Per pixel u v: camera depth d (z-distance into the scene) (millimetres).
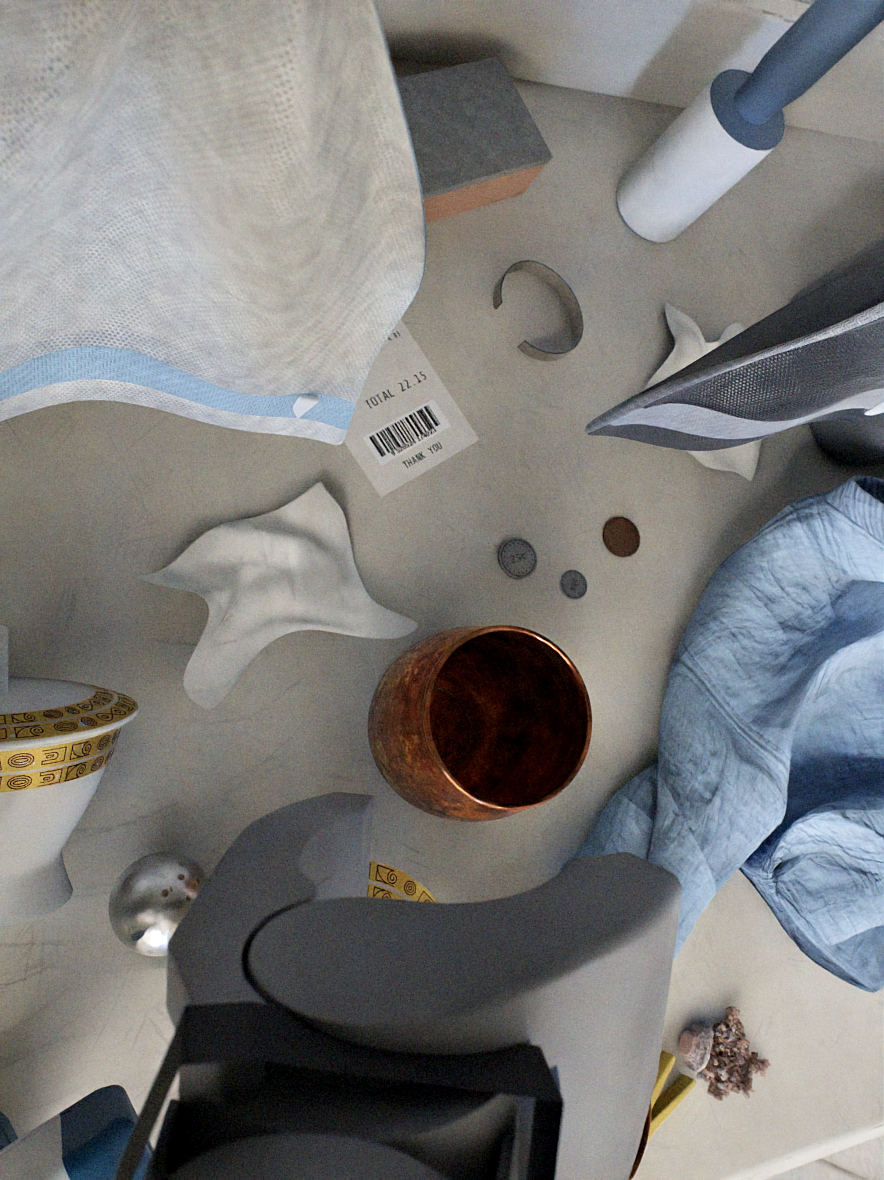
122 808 437
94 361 299
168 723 452
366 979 174
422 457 533
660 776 515
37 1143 298
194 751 454
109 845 431
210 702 455
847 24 470
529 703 487
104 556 458
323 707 482
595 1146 205
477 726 507
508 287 580
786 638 538
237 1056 151
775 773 499
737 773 494
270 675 475
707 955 532
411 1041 165
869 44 626
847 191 715
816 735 564
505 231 589
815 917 512
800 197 694
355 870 257
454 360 555
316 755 475
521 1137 201
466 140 544
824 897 513
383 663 498
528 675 479
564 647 541
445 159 535
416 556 519
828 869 519
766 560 539
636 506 580
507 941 190
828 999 555
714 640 528
